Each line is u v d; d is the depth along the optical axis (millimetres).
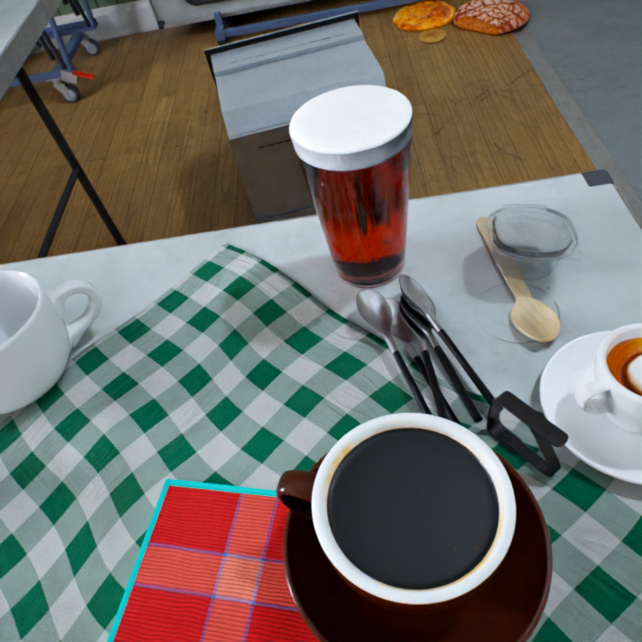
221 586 353
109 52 2762
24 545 394
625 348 362
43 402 472
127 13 2788
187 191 1915
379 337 462
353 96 413
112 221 1694
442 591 256
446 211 546
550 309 449
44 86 2629
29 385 436
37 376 438
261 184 1525
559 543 340
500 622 297
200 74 2457
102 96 2470
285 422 424
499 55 2165
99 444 433
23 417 465
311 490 306
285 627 332
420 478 301
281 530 369
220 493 392
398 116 388
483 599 310
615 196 523
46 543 392
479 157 1785
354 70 1437
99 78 2591
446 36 2328
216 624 339
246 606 343
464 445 309
